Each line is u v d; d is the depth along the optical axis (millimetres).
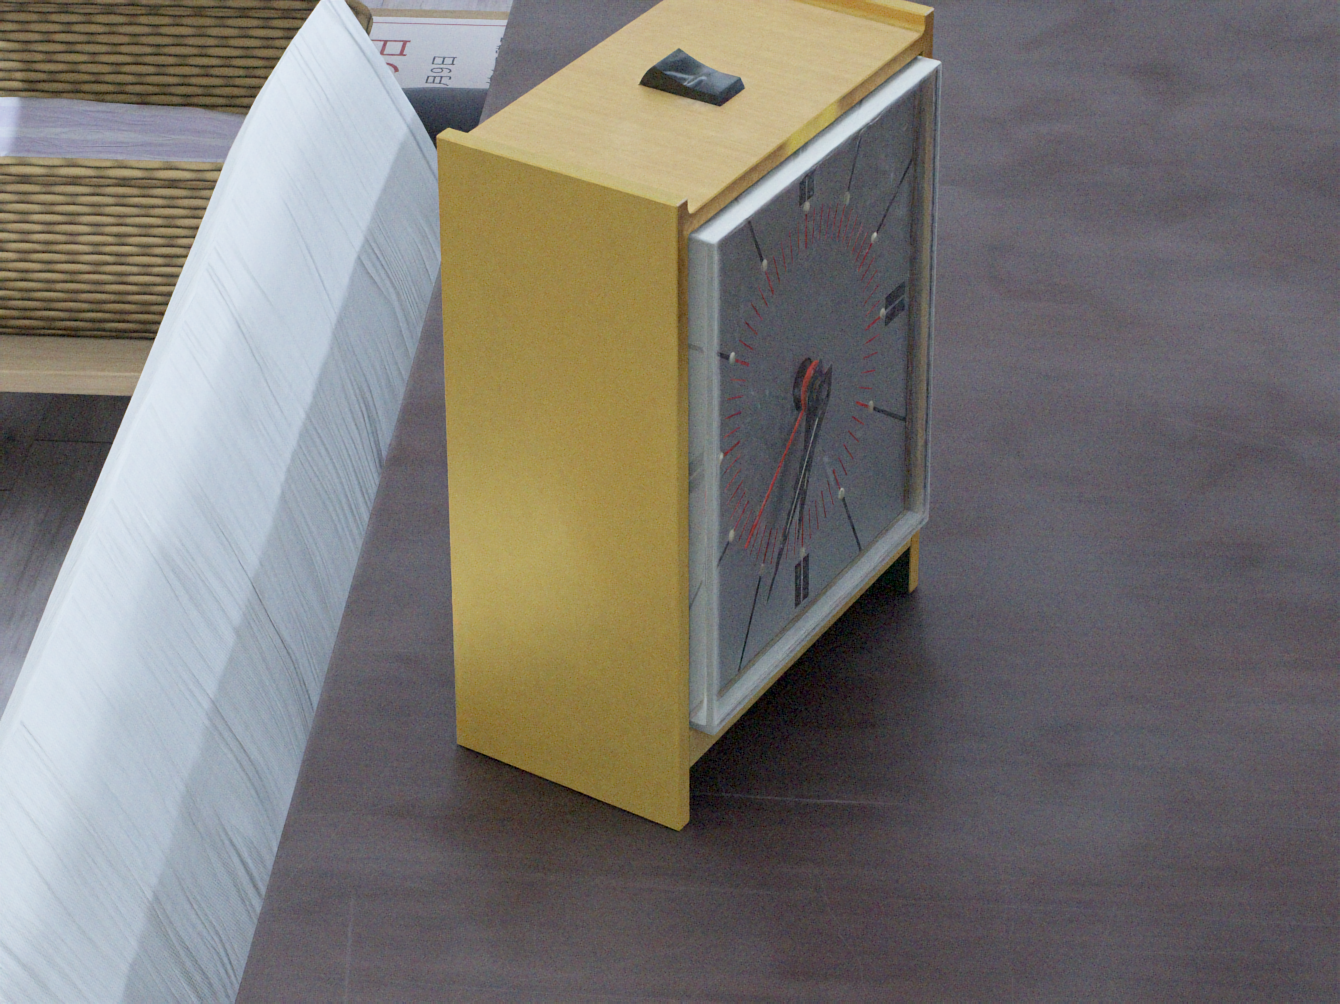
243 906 723
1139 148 859
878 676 661
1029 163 852
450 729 647
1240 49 909
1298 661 665
